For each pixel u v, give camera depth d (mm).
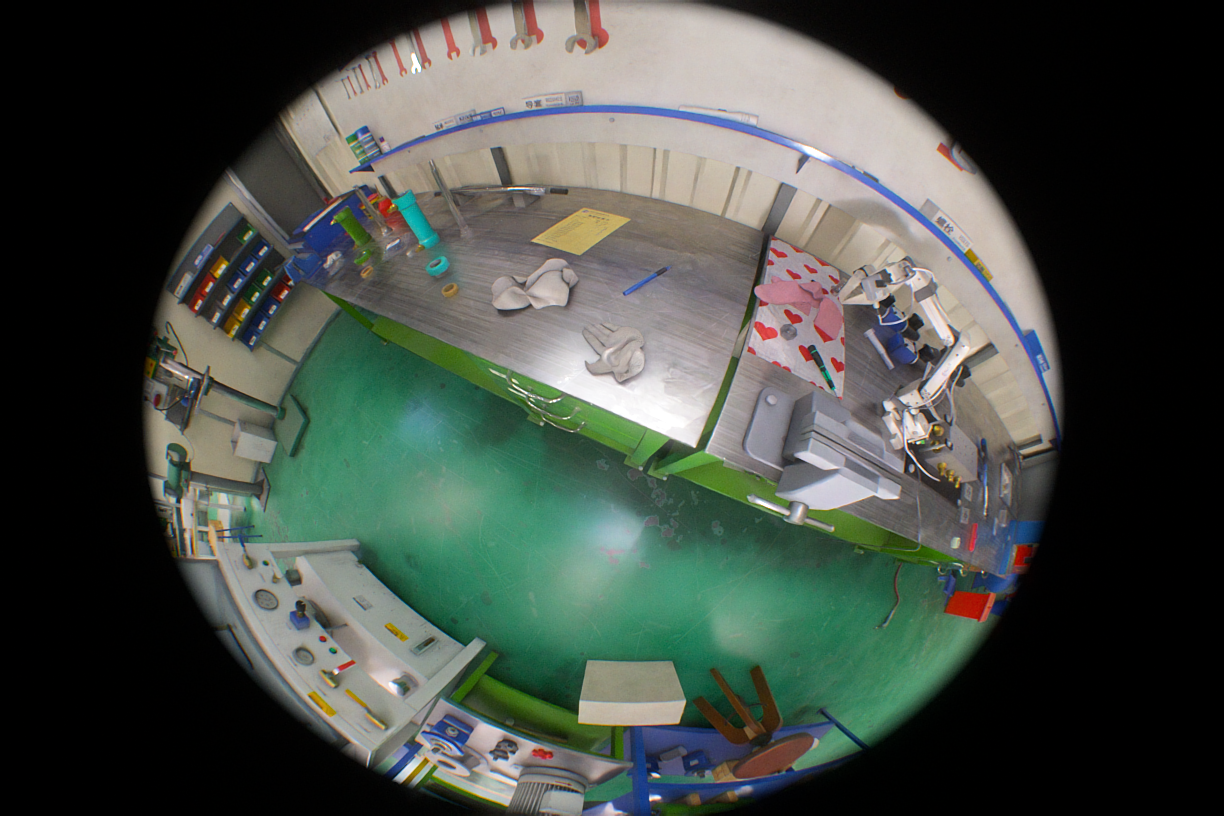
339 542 903
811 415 235
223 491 752
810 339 426
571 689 774
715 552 1014
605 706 527
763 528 1032
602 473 1160
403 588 963
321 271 665
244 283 653
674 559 1016
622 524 1081
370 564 999
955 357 172
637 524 1078
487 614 936
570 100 304
